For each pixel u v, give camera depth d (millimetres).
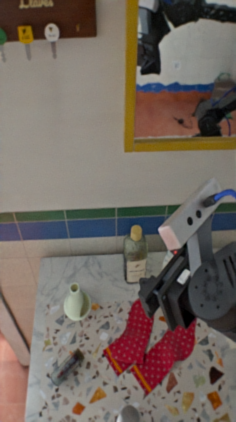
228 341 764
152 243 927
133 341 745
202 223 351
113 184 766
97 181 756
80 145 684
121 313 809
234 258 316
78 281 863
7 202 781
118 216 840
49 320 794
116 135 673
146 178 760
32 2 473
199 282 339
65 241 895
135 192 788
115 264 896
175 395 693
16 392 1425
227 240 943
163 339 764
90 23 503
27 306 1129
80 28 507
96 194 784
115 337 771
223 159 735
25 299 1095
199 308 327
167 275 421
